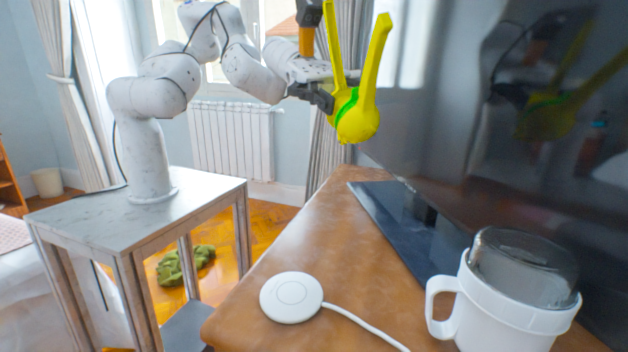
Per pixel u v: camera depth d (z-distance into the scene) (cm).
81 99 216.0
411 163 60.6
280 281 41.8
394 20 67.0
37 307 87.8
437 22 49.8
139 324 55.6
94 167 226.0
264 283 42.7
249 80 55.8
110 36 220.1
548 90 30.2
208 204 70.1
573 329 36.0
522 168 33.6
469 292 28.6
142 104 59.1
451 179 47.1
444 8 47.7
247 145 226.5
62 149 256.8
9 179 202.1
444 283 30.8
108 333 108.5
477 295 27.6
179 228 62.2
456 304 32.2
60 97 211.2
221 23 64.3
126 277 51.3
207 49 78.9
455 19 45.0
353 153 157.7
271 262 47.6
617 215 24.4
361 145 94.5
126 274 51.2
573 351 33.0
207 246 166.2
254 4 198.0
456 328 31.6
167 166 71.0
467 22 42.3
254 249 179.5
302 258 48.9
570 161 28.1
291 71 47.3
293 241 54.0
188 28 73.9
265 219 218.4
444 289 30.1
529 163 32.6
